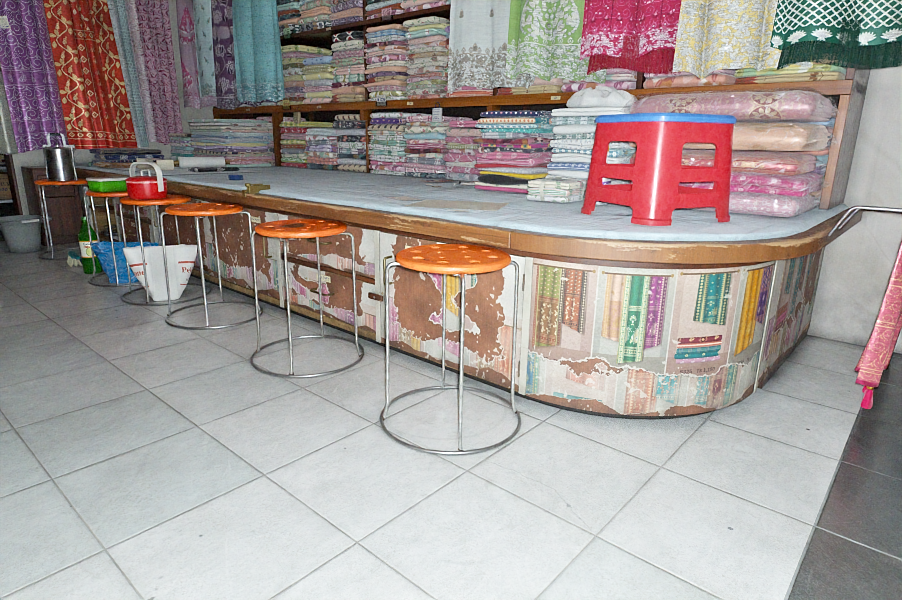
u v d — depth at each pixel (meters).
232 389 1.588
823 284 2.063
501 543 1.000
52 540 0.989
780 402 1.565
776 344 1.678
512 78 2.173
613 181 1.925
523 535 1.021
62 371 1.688
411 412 1.472
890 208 1.350
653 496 1.140
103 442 1.305
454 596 0.883
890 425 1.447
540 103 2.335
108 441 1.309
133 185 2.299
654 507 1.106
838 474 1.227
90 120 3.670
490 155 2.182
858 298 2.001
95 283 2.681
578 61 2.054
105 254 2.703
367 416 1.447
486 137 2.186
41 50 3.442
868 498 1.146
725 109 1.556
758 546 1.004
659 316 1.341
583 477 1.201
